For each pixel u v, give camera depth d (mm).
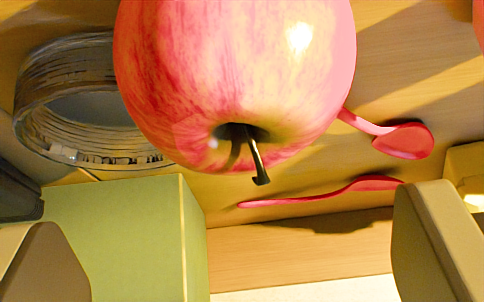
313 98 106
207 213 430
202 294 356
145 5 105
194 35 97
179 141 118
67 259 73
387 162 341
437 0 169
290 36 97
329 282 476
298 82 101
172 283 286
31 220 297
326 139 286
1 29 159
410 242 63
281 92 101
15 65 180
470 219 56
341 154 314
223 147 125
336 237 471
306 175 351
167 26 100
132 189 311
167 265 290
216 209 419
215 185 351
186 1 99
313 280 458
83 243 298
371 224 472
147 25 103
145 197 309
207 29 96
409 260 64
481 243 53
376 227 471
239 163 129
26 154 261
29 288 61
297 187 379
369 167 348
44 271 65
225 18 96
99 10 155
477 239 53
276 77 99
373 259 459
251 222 485
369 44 191
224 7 96
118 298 283
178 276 287
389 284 469
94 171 297
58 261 70
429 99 247
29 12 153
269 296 477
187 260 301
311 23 100
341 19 108
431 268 54
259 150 127
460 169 310
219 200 392
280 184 366
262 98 101
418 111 260
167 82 102
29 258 62
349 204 454
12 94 200
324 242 471
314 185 379
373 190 384
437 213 58
